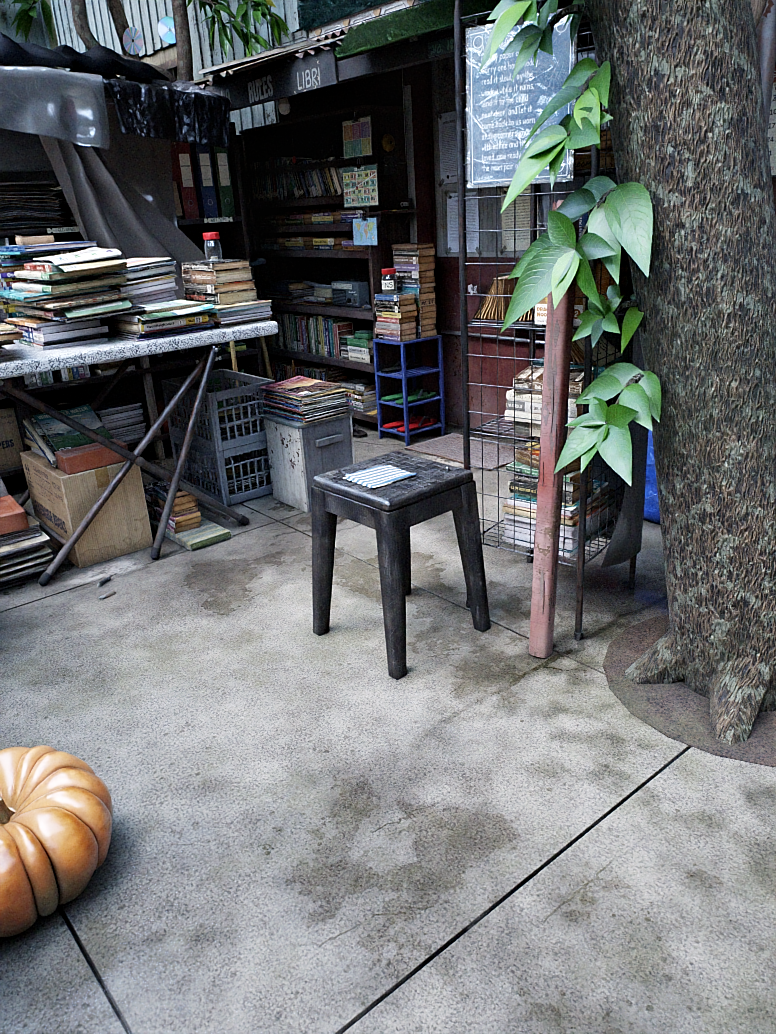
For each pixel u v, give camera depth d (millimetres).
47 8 3622
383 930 1290
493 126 1782
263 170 4188
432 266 3708
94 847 1342
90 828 1364
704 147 1386
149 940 1297
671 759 1639
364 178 3590
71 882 1312
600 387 1640
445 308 3969
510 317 1580
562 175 1720
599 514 2060
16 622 2368
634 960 1214
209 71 3190
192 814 1565
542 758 1662
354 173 3633
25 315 2748
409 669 2009
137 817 1566
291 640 2178
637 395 1565
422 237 3834
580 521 1974
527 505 2135
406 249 3672
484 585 2125
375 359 3861
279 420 3041
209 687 1983
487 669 1989
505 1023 1133
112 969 1251
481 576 2110
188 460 3321
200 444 3184
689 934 1251
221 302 2747
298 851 1459
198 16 4703
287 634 2210
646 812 1502
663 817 1487
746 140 1395
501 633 2150
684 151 1398
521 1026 1128
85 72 3275
